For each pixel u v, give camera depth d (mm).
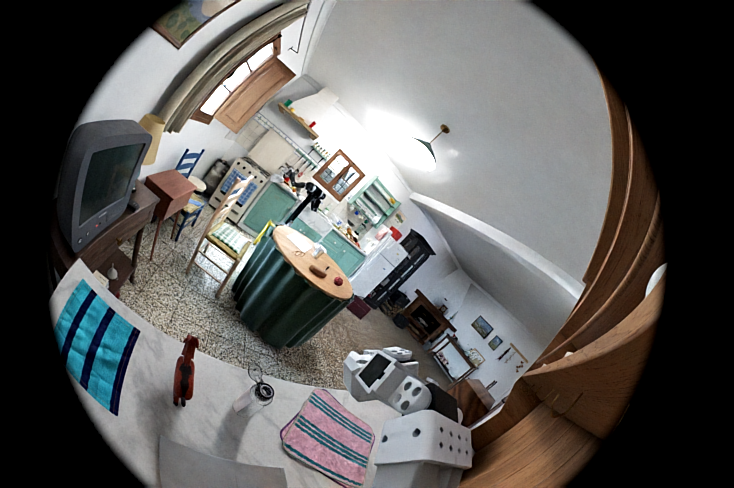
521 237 1769
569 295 1168
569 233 956
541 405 371
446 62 764
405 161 2947
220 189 2146
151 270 914
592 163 392
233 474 96
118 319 119
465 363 4440
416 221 4364
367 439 320
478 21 269
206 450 107
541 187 1002
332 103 2438
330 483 171
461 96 984
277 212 2735
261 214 2661
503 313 4408
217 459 102
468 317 5153
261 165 2701
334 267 2020
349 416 360
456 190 2387
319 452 227
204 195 2302
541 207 1149
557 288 1357
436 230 4679
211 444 122
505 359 3687
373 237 3840
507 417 486
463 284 5678
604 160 279
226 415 183
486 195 1852
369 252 3669
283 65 1152
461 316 5335
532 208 1277
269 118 2433
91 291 80
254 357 1260
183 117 676
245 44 518
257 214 2639
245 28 374
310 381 1489
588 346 64
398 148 2716
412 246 4153
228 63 596
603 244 303
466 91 900
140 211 492
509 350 3738
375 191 3697
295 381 1369
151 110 391
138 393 85
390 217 4092
